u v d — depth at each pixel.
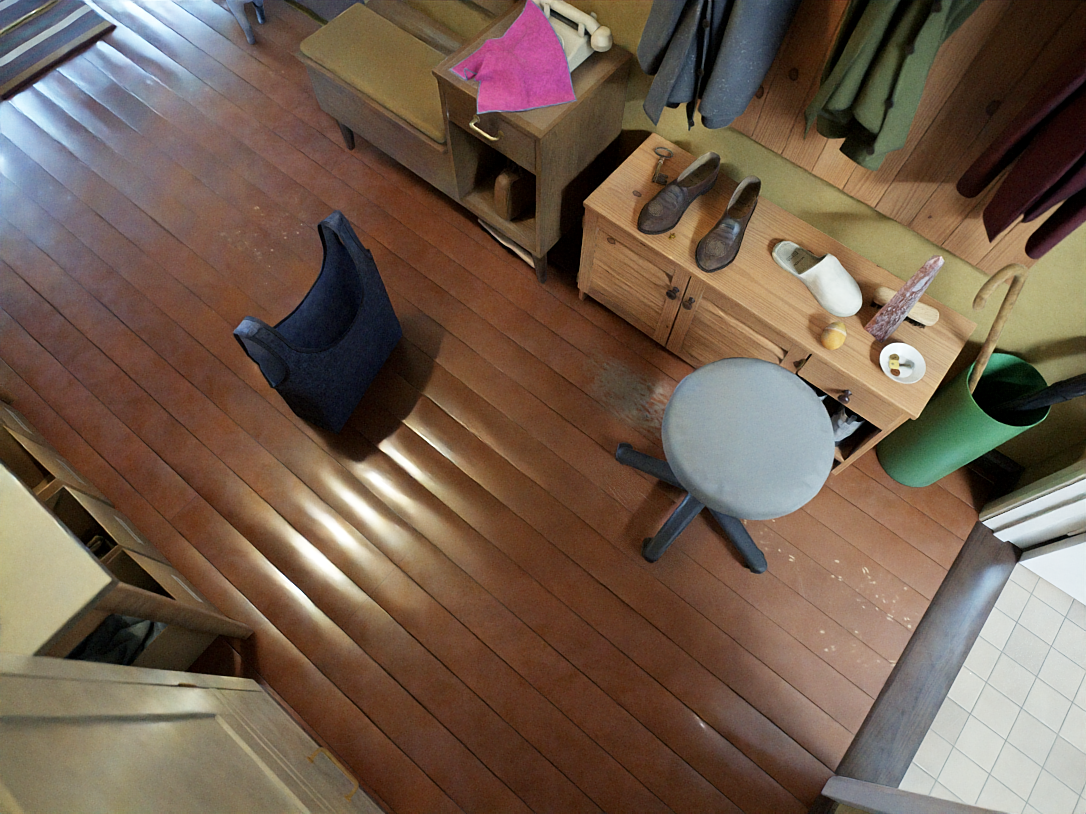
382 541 1.966
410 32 2.203
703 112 1.505
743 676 1.831
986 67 1.263
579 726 1.777
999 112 1.305
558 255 2.379
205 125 2.601
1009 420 1.790
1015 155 1.267
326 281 1.929
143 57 2.744
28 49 2.745
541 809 1.700
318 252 2.371
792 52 1.489
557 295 2.312
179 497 2.011
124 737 0.996
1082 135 1.101
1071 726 1.792
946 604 1.910
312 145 2.568
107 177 2.493
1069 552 1.785
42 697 0.897
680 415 1.548
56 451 2.052
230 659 1.832
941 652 1.858
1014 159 1.349
